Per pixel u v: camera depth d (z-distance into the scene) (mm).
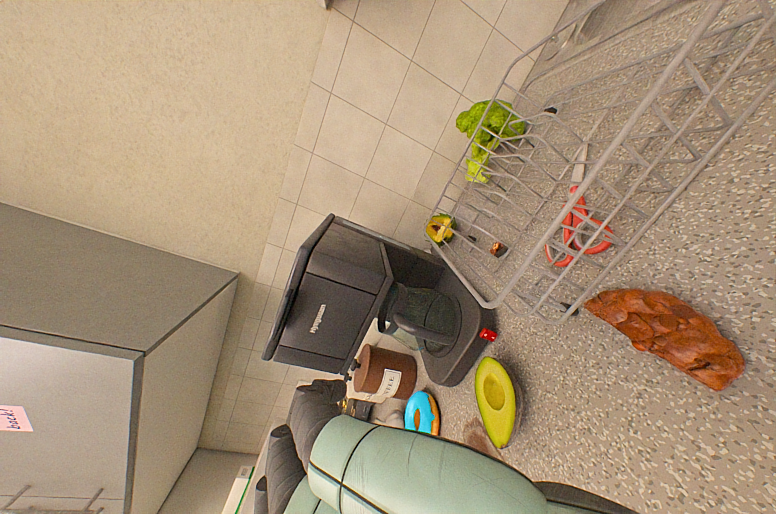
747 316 154
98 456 443
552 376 252
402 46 493
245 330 745
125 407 400
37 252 448
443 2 472
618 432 190
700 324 158
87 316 388
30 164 503
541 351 274
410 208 645
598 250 249
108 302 423
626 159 264
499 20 496
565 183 331
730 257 170
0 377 345
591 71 363
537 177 388
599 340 225
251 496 611
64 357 344
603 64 346
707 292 174
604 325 226
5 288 371
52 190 528
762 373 142
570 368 239
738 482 136
